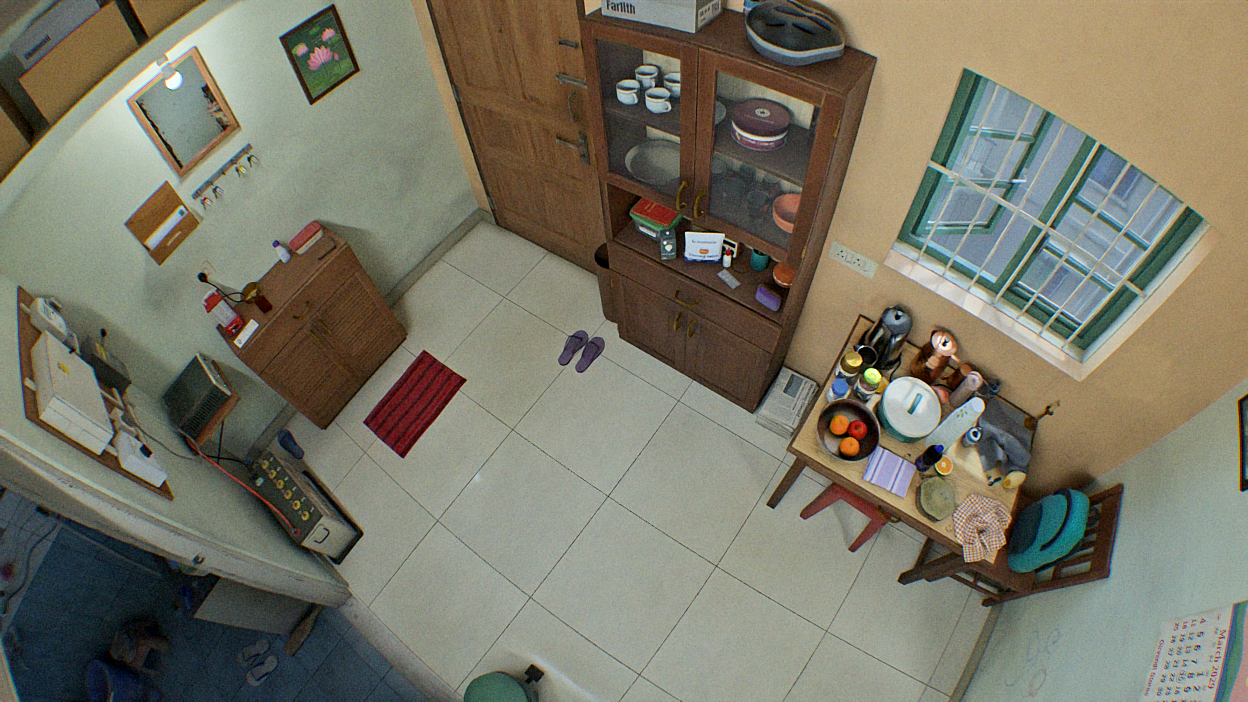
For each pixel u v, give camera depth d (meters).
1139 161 0.862
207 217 1.799
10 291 0.994
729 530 2.361
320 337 2.364
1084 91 0.863
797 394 2.531
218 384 1.919
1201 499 0.946
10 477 0.645
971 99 1.261
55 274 1.217
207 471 1.877
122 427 1.270
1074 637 1.272
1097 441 1.567
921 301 1.776
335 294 2.330
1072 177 1.165
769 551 2.296
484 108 2.509
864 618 2.090
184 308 1.878
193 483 1.624
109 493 0.985
